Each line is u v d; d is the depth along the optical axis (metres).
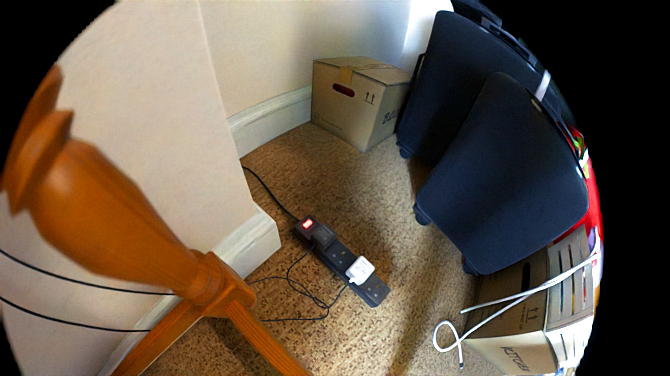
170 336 0.237
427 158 0.533
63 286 0.096
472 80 0.204
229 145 0.197
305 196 0.567
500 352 0.259
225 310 0.254
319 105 0.613
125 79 0.058
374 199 0.565
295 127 0.710
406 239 0.513
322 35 0.389
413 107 0.433
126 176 0.077
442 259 0.488
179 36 0.059
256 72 0.413
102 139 0.078
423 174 0.621
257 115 0.542
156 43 0.051
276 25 0.287
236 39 0.276
